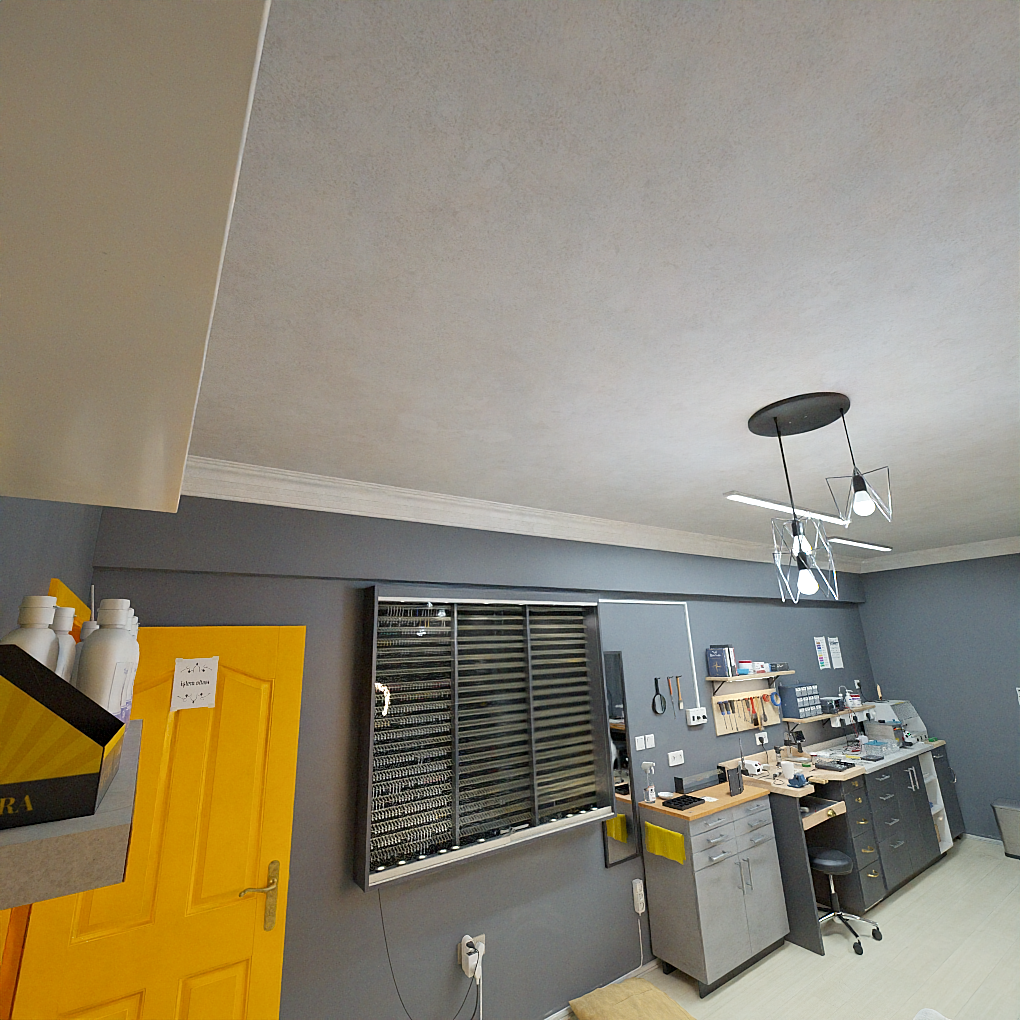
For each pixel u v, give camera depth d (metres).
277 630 2.249
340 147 0.875
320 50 0.734
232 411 1.780
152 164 0.190
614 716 3.365
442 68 0.763
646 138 0.881
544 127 0.855
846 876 3.608
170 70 0.161
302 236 1.056
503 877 2.684
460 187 0.959
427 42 0.730
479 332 1.396
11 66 0.158
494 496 2.872
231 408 1.759
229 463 2.223
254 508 2.347
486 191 0.970
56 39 0.152
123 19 0.147
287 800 2.110
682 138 0.883
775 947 3.201
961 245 1.152
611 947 2.946
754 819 3.308
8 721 0.435
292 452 2.152
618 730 3.355
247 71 0.162
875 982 2.859
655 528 3.779
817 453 2.408
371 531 2.639
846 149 0.915
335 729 2.399
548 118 0.841
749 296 1.294
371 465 2.333
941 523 4.039
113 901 1.772
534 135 0.868
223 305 1.250
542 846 2.855
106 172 0.193
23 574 1.018
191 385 0.343
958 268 1.225
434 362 1.531
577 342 1.459
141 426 0.398
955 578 5.130
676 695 3.766
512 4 0.691
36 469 0.475
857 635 5.631
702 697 3.923
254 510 2.345
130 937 1.770
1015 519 4.002
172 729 1.981
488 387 1.688
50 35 0.151
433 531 2.845
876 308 1.362
